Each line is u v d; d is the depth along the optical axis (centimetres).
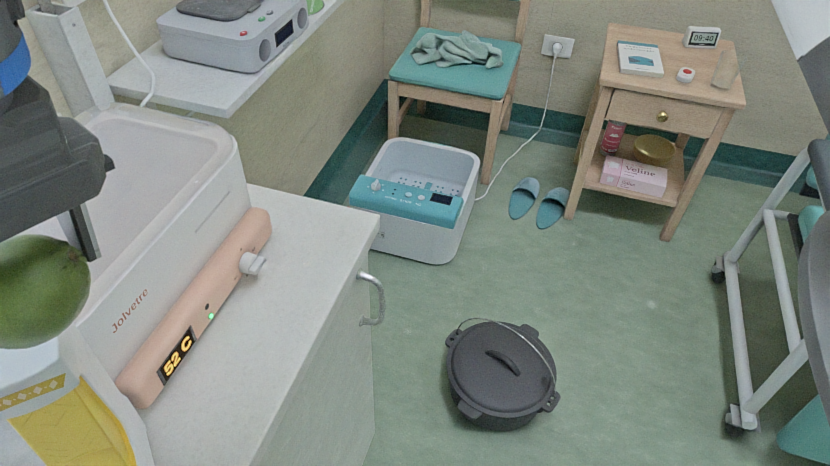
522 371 150.7
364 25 224.1
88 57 91.0
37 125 25.9
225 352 68.7
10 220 27.0
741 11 200.9
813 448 136.6
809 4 14.1
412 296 186.2
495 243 204.6
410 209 180.7
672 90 168.2
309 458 88.6
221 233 72.9
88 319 53.4
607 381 165.6
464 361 153.1
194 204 65.6
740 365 155.9
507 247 203.4
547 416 157.3
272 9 110.1
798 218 155.5
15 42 22.9
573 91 240.6
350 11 207.1
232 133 149.5
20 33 23.6
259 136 163.7
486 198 222.1
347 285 78.7
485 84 200.6
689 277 195.4
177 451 59.9
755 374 168.6
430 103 266.5
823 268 14.9
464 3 229.4
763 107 220.9
